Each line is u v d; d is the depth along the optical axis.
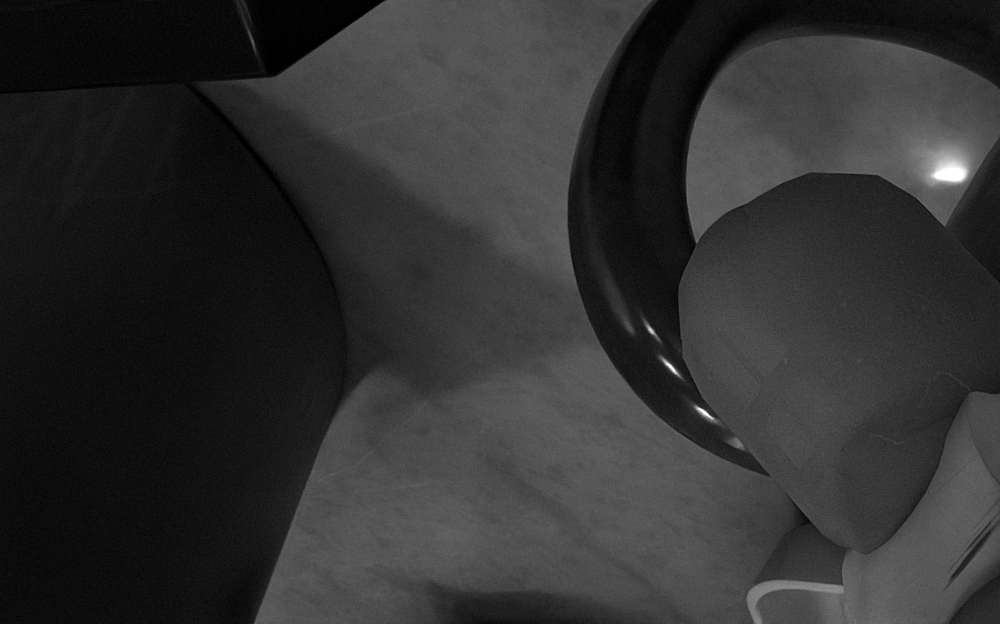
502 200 0.273
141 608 0.242
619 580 0.365
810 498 0.101
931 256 0.101
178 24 0.078
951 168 0.245
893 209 0.103
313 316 0.291
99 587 0.233
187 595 0.254
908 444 0.096
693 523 0.339
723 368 0.101
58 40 0.080
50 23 0.080
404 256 0.290
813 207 0.101
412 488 0.353
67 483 0.229
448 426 0.331
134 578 0.240
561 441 0.326
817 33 0.173
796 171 0.252
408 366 0.317
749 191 0.258
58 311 0.233
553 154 0.261
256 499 0.276
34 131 0.238
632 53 0.147
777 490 0.323
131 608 0.239
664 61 0.147
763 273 0.099
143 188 0.251
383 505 0.362
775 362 0.099
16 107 0.237
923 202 0.252
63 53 0.081
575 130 0.256
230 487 0.266
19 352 0.226
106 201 0.245
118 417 0.240
